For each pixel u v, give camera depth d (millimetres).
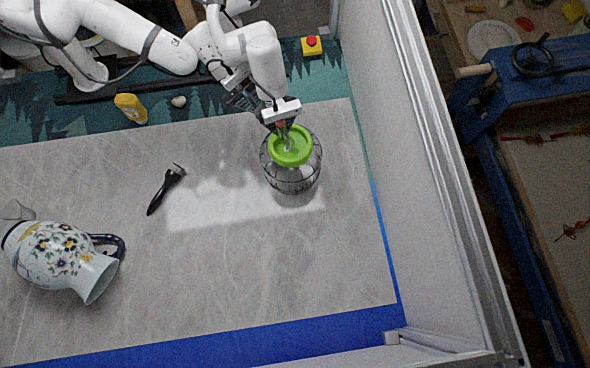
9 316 1116
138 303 1125
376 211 1214
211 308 1118
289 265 1158
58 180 1258
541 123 1335
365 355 952
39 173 1267
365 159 1274
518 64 1090
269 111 846
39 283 1003
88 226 1204
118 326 1104
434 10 1756
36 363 1075
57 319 1112
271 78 830
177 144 1297
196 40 895
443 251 756
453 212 599
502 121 1341
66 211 1222
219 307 1119
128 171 1266
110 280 1141
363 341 1086
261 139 1300
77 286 1023
